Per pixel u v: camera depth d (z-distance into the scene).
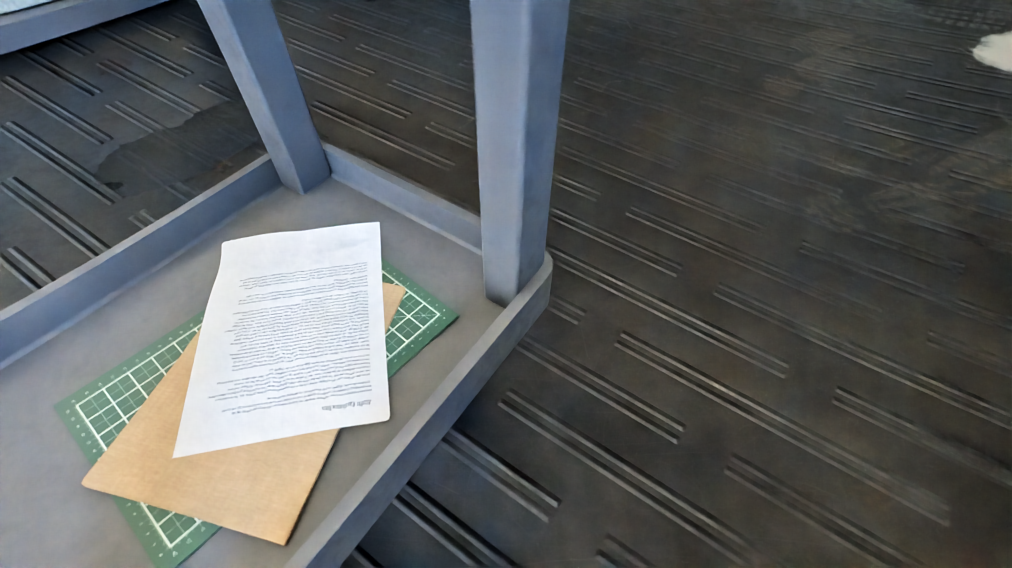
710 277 0.836
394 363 0.527
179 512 0.433
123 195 0.982
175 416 0.488
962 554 0.578
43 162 1.048
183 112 1.167
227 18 0.511
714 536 0.588
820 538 0.586
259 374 0.514
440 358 0.534
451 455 0.652
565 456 0.649
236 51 0.541
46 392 0.515
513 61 0.333
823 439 0.660
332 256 0.620
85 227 0.927
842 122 1.112
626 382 0.715
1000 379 0.714
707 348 0.749
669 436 0.664
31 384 0.521
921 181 0.982
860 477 0.629
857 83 1.212
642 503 0.612
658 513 0.604
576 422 0.678
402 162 1.040
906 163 1.018
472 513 0.607
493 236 0.486
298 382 0.508
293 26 1.444
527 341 0.760
